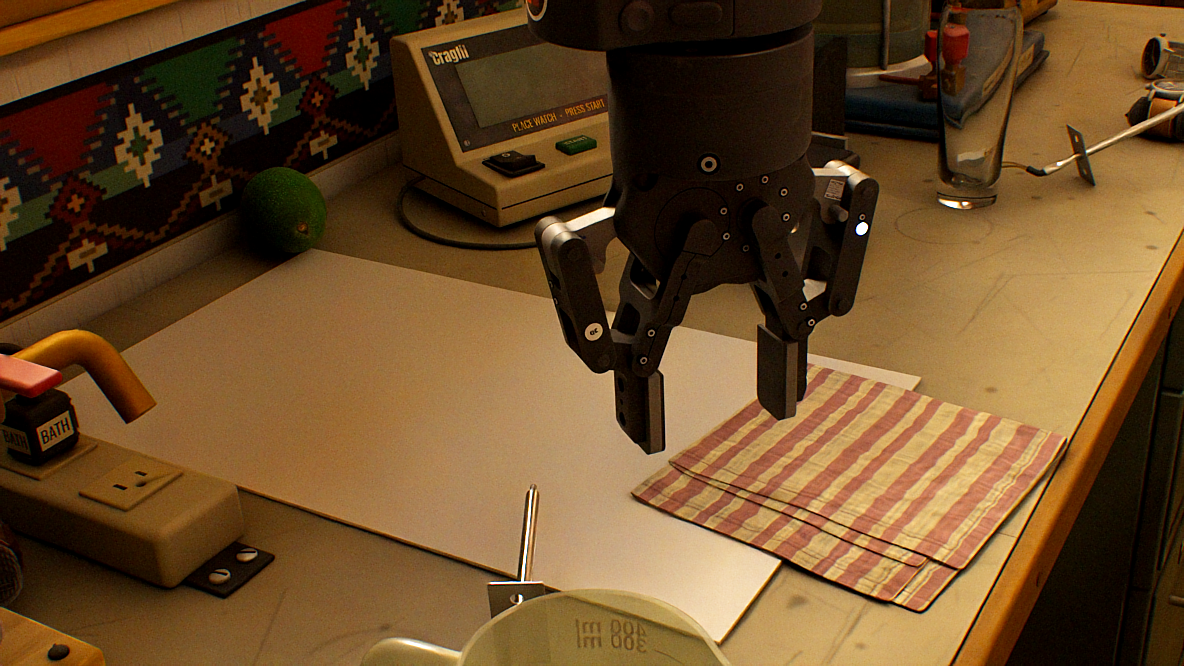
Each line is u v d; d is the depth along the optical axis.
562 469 0.707
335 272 0.940
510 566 0.635
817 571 0.621
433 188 1.043
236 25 0.963
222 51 0.957
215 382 0.808
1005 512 0.655
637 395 0.553
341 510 0.683
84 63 0.860
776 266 0.541
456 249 0.972
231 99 0.973
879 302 0.866
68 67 0.850
